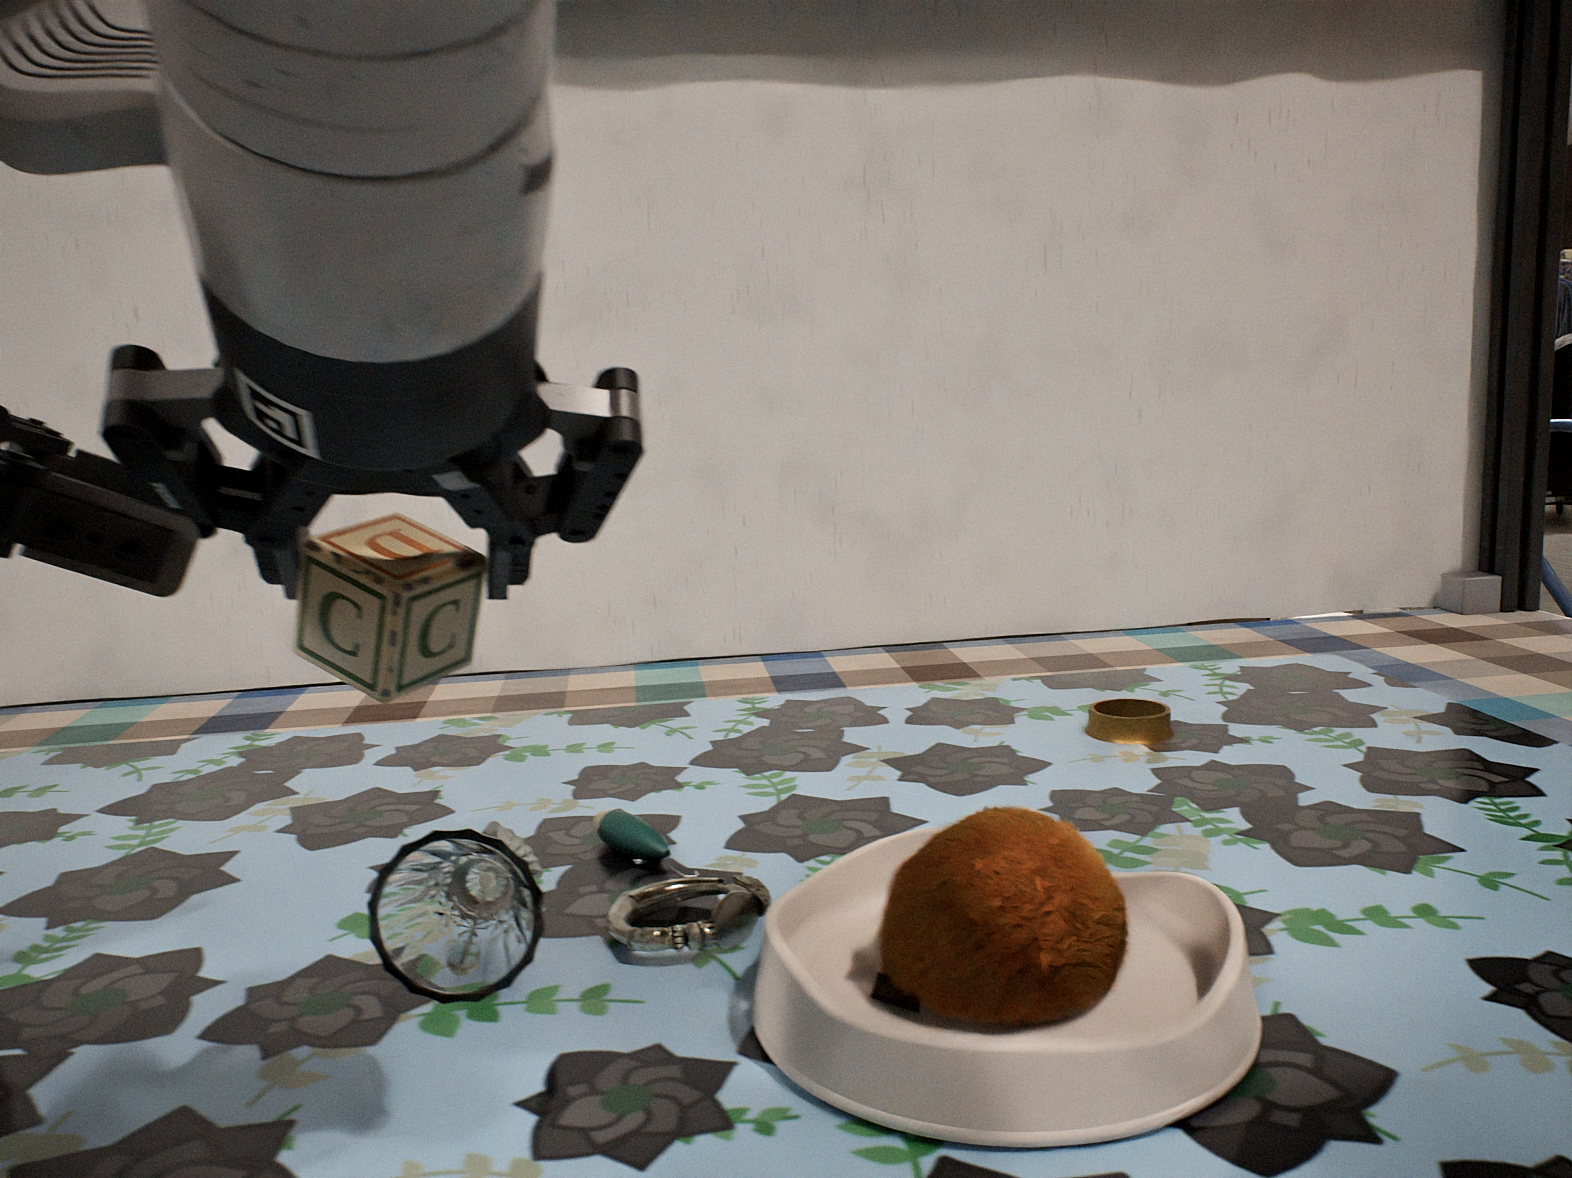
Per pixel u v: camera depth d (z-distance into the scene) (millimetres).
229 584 1134
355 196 226
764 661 1170
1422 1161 412
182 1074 499
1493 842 672
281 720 1036
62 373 1088
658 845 684
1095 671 1075
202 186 234
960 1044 428
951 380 1186
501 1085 481
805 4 1112
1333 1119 437
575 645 1174
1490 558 1254
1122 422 1208
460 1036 519
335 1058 506
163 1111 474
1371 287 1225
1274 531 1248
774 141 1126
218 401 318
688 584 1187
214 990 568
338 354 261
